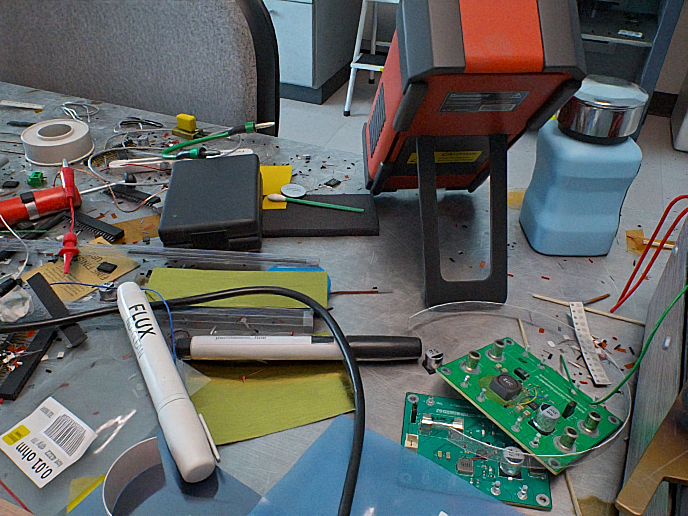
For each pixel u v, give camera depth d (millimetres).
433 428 307
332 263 420
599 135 381
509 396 307
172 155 492
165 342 322
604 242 426
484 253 434
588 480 289
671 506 192
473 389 311
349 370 317
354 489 262
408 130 373
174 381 297
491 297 383
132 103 672
